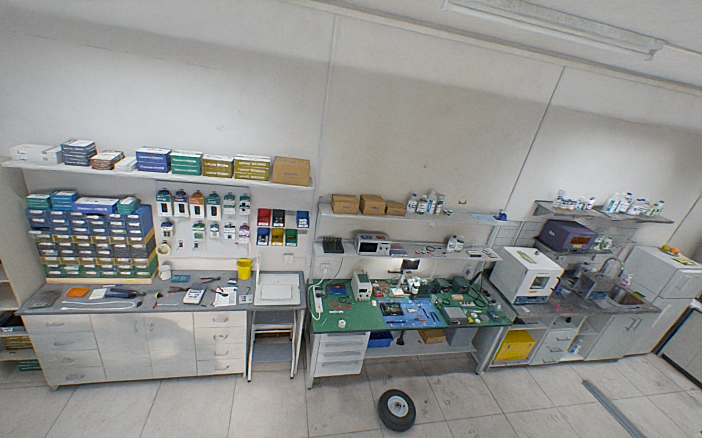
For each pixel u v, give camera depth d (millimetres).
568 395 3078
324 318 2469
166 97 2003
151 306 2183
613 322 3182
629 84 2639
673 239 3724
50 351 2168
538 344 3132
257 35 1948
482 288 3162
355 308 2631
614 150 2930
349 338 2500
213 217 2369
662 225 3566
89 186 2154
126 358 2325
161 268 2465
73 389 2385
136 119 2026
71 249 2148
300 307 2413
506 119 2558
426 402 2763
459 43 2212
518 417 2776
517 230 3138
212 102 2069
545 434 2674
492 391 2977
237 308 2297
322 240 2693
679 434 2885
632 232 3504
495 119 2538
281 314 2817
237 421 2368
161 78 1951
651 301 3389
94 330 2159
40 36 1746
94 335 2178
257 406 2494
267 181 2201
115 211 2122
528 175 2863
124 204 2077
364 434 2433
